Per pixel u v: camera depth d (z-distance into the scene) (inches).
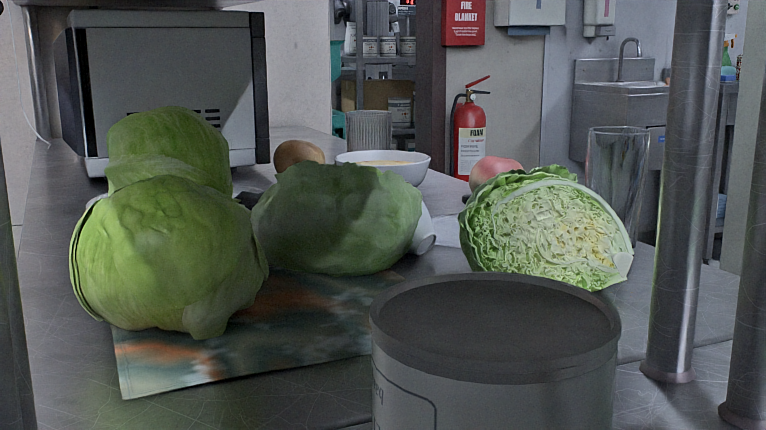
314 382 21.11
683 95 19.34
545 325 11.87
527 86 132.55
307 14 81.32
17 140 72.34
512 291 13.39
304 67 82.47
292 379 21.31
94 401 20.08
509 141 133.53
